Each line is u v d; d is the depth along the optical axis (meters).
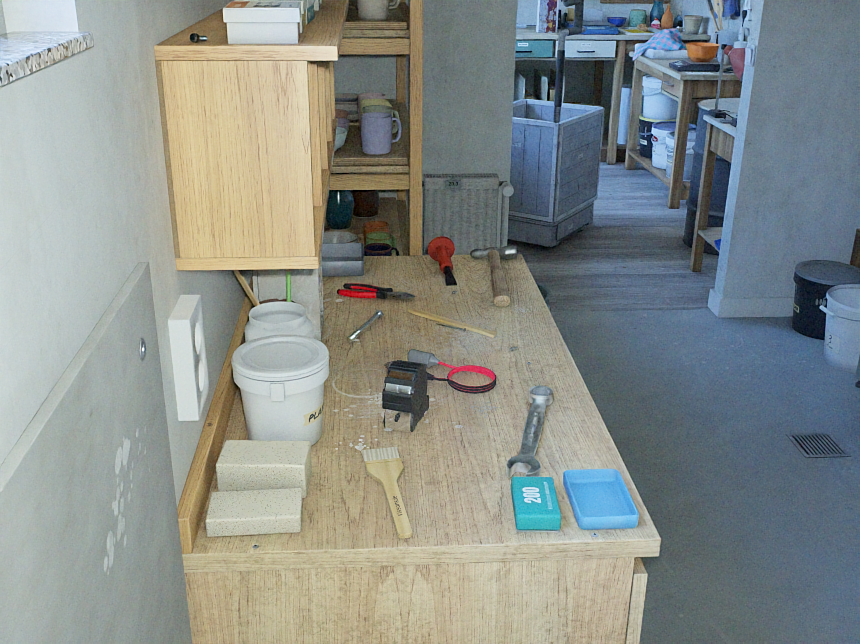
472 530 1.141
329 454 1.302
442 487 1.228
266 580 1.115
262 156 1.067
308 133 1.061
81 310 0.744
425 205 3.668
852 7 3.582
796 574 2.421
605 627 1.179
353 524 1.150
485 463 1.285
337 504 1.189
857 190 3.872
